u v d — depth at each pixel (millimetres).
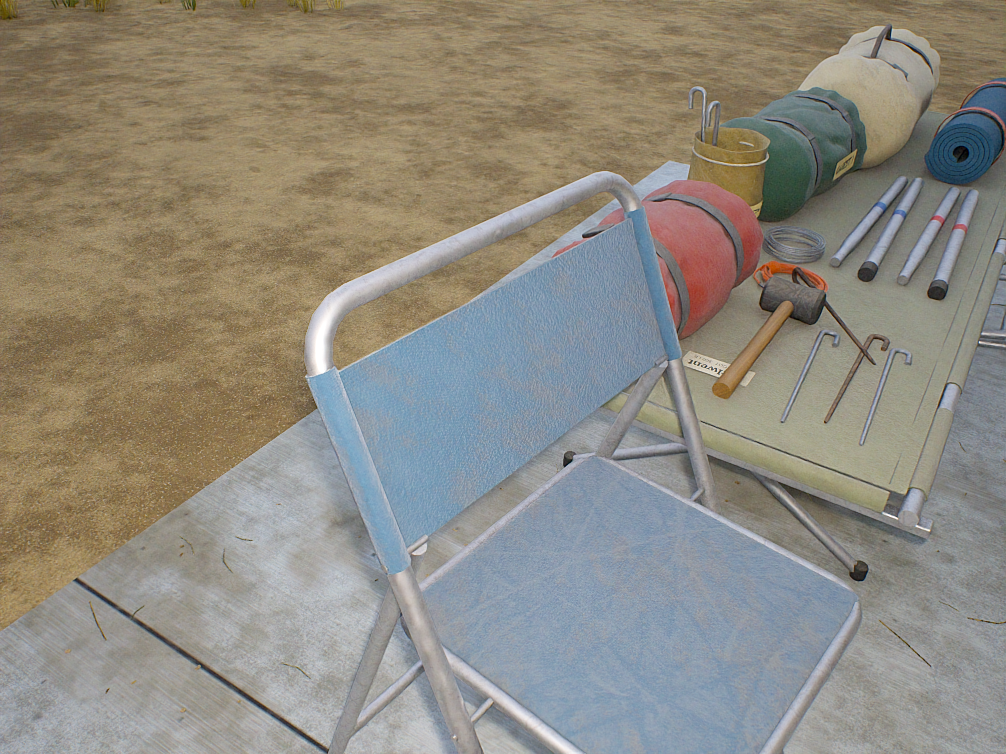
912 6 6114
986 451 1839
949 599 1488
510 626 856
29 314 2175
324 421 672
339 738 1043
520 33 4980
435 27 5033
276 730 1236
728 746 753
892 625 1436
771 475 1153
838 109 1856
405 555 711
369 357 698
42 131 3310
